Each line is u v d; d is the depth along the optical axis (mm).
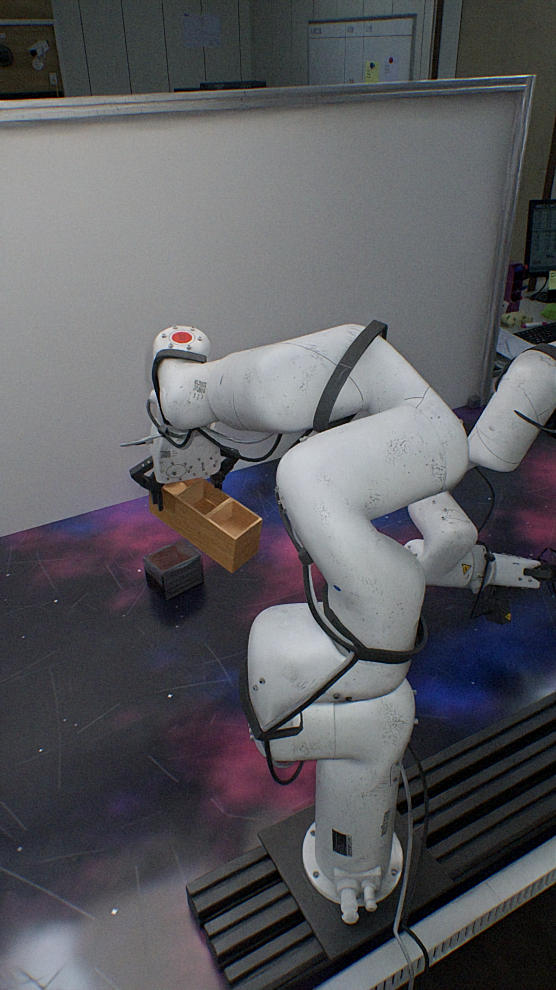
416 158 1702
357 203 1681
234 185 1520
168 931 897
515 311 3067
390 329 1897
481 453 1071
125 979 852
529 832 982
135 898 932
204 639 1334
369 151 1635
